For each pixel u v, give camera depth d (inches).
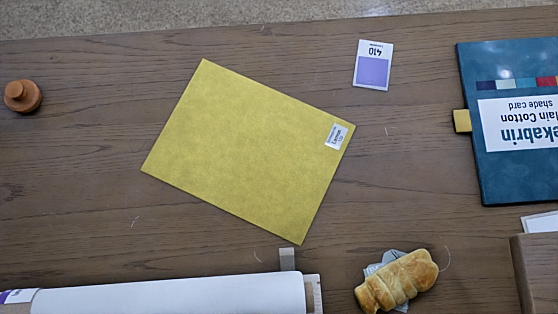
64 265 32.76
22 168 34.45
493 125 34.56
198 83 35.87
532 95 35.11
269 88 35.74
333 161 34.34
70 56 36.59
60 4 77.71
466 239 33.06
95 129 35.15
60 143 34.90
